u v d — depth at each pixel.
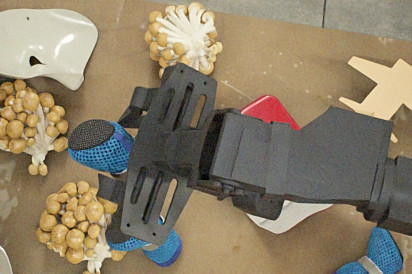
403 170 0.436
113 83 0.879
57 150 0.811
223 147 0.433
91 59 0.890
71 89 0.836
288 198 0.445
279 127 0.431
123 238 0.715
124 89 0.876
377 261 0.764
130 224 0.519
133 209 0.521
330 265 0.806
